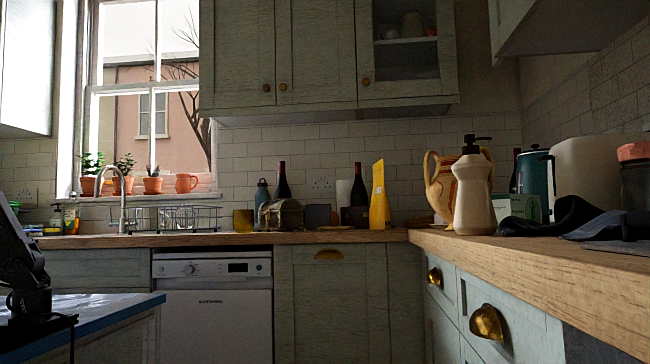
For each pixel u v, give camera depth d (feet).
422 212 6.447
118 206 7.005
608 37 3.871
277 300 4.686
